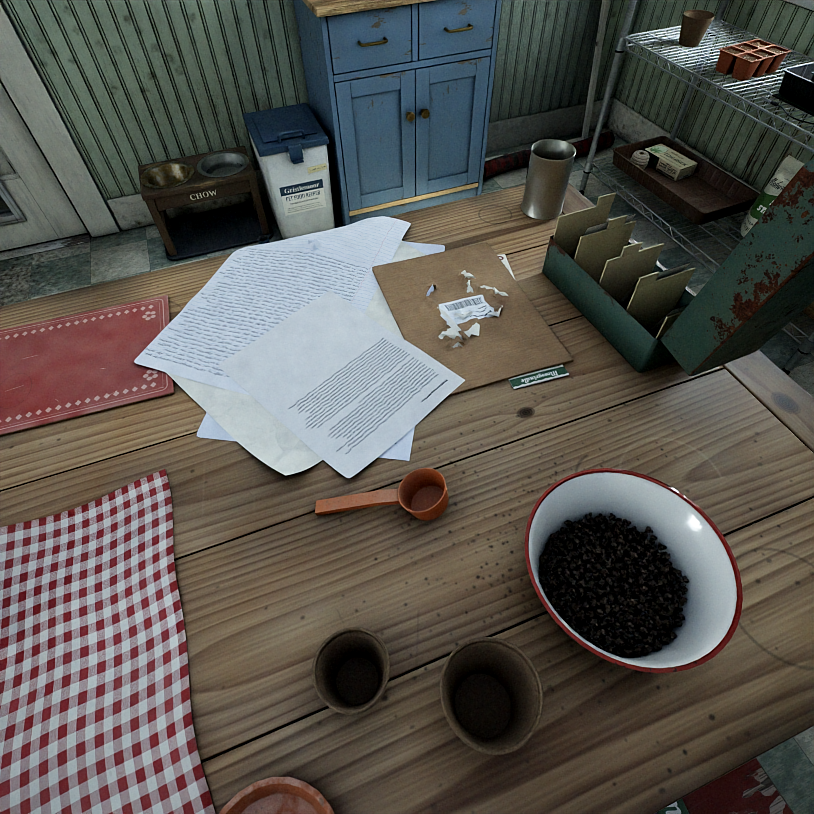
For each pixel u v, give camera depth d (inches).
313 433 25.73
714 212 74.56
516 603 20.52
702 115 87.76
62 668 19.24
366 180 81.57
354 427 25.91
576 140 103.49
